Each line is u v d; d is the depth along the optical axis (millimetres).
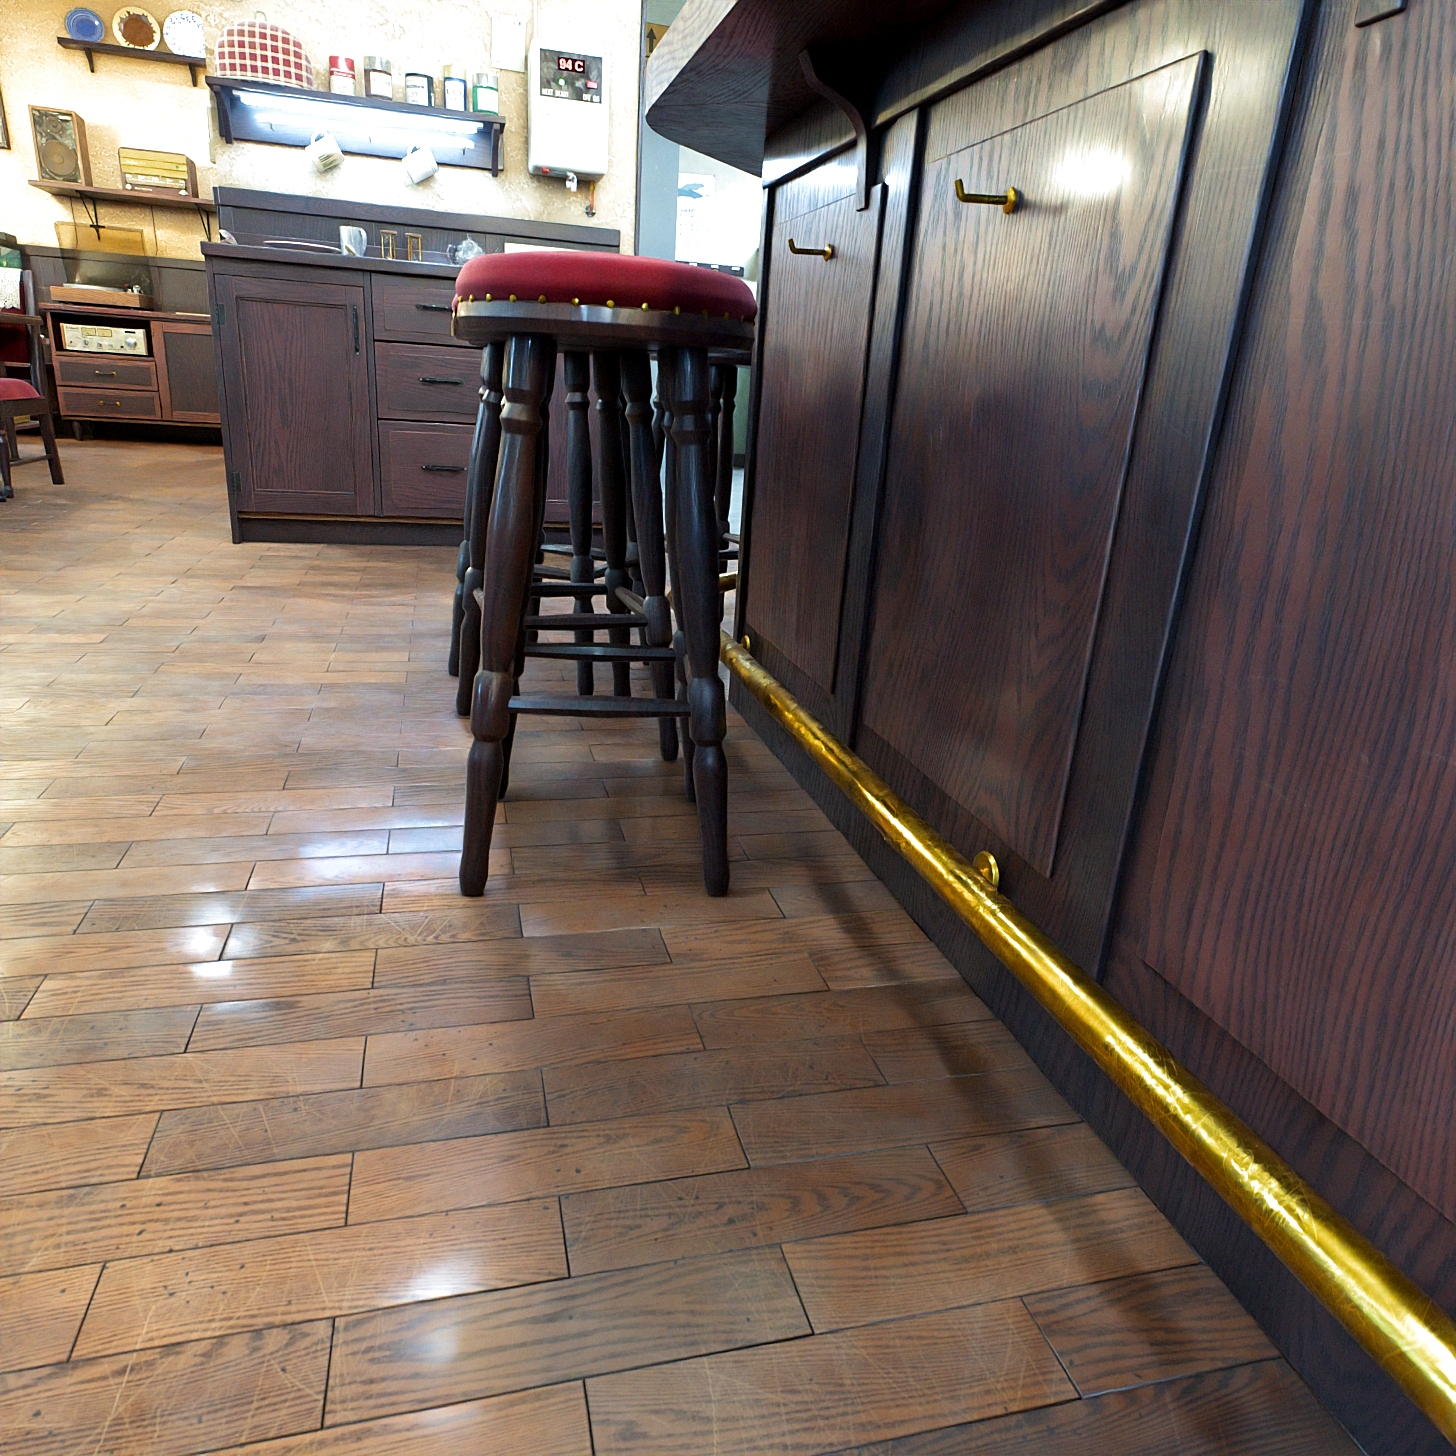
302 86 3127
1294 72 653
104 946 1046
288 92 3109
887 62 1213
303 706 1793
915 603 1190
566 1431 600
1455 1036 562
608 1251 723
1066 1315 698
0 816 1312
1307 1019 658
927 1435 612
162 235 6184
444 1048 924
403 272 3082
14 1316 649
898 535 1230
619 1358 646
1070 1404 637
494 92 3276
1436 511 564
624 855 1318
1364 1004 617
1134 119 799
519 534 1093
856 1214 770
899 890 1241
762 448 1746
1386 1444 606
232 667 1984
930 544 1149
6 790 1387
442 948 1081
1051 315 912
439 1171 784
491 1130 829
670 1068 918
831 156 1428
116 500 3935
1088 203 857
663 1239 736
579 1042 945
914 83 1146
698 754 1184
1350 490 617
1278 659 673
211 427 6572
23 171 5922
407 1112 843
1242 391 707
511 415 1064
